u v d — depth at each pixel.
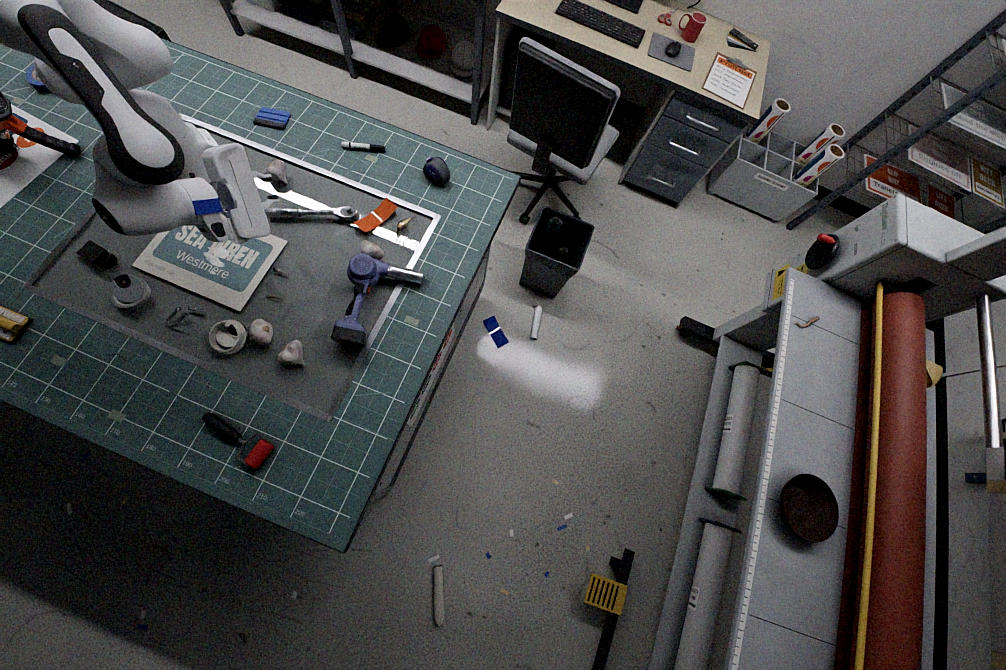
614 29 1.771
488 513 1.759
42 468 1.564
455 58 2.317
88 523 1.529
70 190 1.039
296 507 0.881
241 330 0.963
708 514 1.671
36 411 0.863
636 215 2.392
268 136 1.178
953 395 2.146
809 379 1.171
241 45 2.408
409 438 1.567
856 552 1.022
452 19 2.474
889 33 1.744
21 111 1.093
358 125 1.234
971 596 1.727
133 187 0.651
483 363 1.973
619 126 2.611
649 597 1.736
